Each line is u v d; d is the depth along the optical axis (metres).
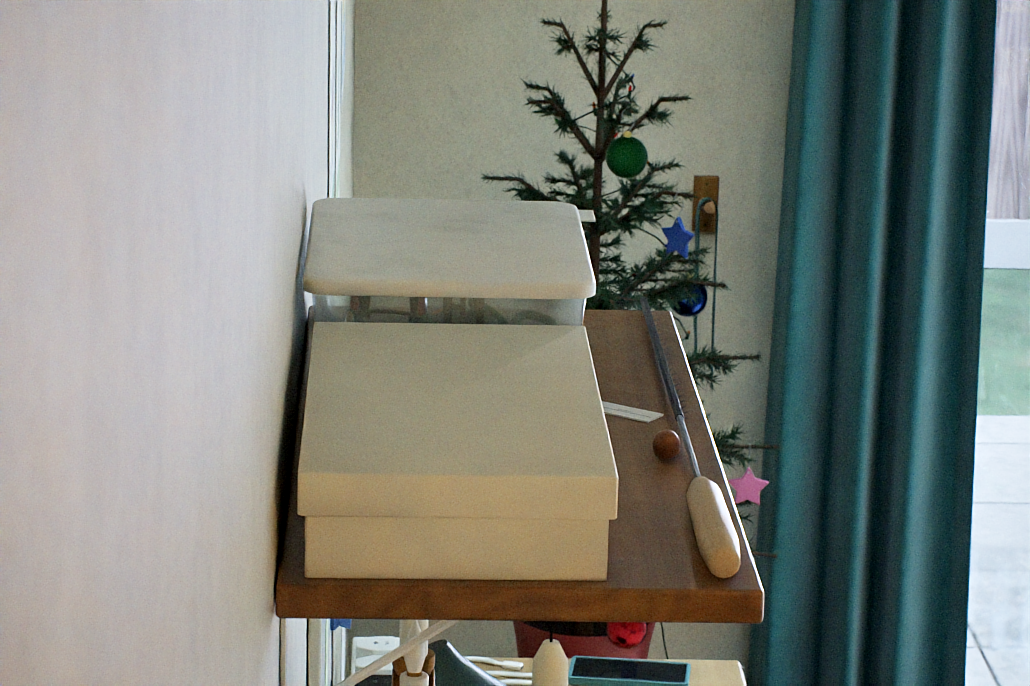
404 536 1.655
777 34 4.694
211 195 1.034
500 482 1.644
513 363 1.858
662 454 1.873
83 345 0.612
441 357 1.867
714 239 4.780
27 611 0.524
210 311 1.038
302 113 2.046
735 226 4.775
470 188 4.743
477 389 1.802
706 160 4.744
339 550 1.656
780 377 4.665
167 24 0.825
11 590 0.501
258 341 1.416
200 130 0.971
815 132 4.552
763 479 4.768
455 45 4.681
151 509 0.793
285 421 1.798
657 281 4.464
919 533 4.743
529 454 1.681
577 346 1.900
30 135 0.518
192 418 0.952
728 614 1.662
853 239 4.629
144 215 0.757
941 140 4.551
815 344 4.691
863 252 4.588
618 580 1.669
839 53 4.614
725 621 1.663
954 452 4.791
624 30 4.684
